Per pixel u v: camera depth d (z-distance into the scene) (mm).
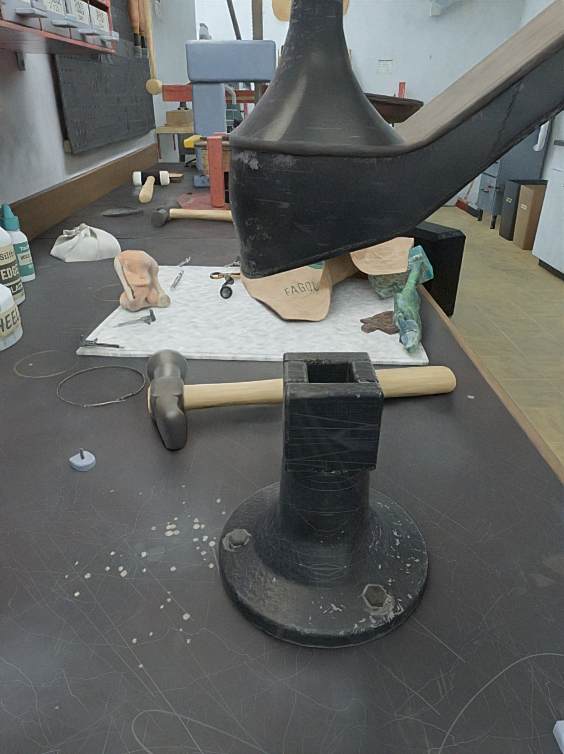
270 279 728
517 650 265
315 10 184
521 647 266
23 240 754
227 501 360
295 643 267
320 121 189
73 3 818
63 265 849
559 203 3528
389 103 862
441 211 5717
